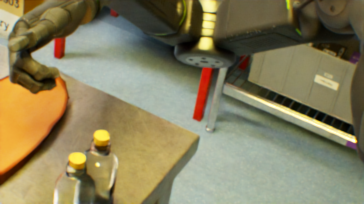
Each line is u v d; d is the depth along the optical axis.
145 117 0.879
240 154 2.260
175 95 2.460
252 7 0.938
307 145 2.351
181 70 2.590
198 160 2.204
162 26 0.955
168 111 2.381
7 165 0.756
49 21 0.695
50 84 0.699
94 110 0.874
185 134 0.865
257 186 2.150
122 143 0.833
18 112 0.831
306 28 0.856
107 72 2.506
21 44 0.662
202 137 2.299
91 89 0.908
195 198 2.066
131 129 0.856
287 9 0.879
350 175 2.259
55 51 2.513
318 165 2.275
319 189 2.182
